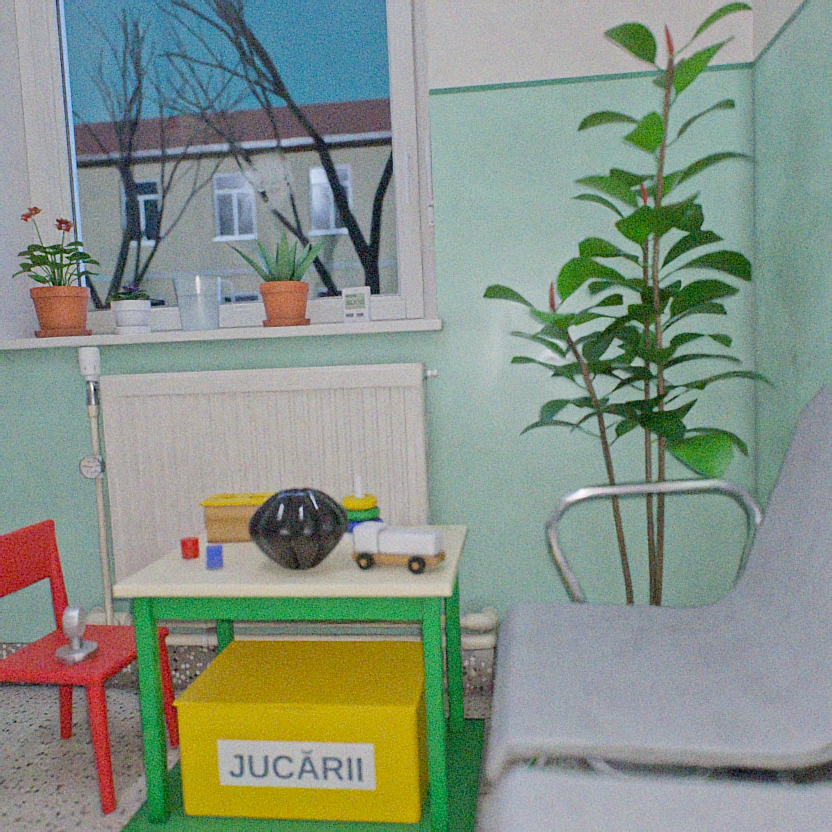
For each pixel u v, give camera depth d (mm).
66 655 1618
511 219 1940
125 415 1977
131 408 1975
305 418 1914
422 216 2184
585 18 1876
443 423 2008
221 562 1542
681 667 1112
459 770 1661
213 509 1741
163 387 1951
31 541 1770
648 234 1700
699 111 1863
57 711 2046
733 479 1930
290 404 1915
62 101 2287
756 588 1267
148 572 1535
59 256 2305
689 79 1463
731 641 1193
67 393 2128
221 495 1816
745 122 1852
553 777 832
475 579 2034
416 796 1475
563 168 1914
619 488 1379
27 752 1837
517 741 914
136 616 1483
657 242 1568
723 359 1907
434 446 2016
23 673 1592
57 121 2284
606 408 1529
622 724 947
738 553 1945
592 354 1684
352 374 1888
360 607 1434
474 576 2034
